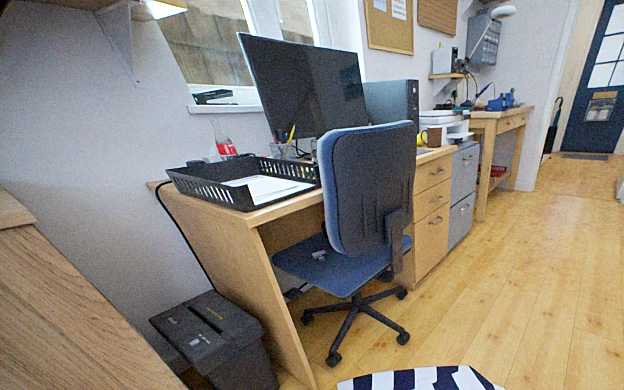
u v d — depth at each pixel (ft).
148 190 2.909
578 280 5.114
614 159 13.813
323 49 3.385
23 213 1.570
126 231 2.865
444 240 5.416
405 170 2.834
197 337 2.579
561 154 15.547
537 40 7.862
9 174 2.295
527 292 4.850
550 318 4.273
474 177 6.040
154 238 3.049
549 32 7.661
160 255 3.132
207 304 2.999
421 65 6.162
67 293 1.789
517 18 7.897
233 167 2.847
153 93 2.771
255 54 2.831
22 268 1.638
